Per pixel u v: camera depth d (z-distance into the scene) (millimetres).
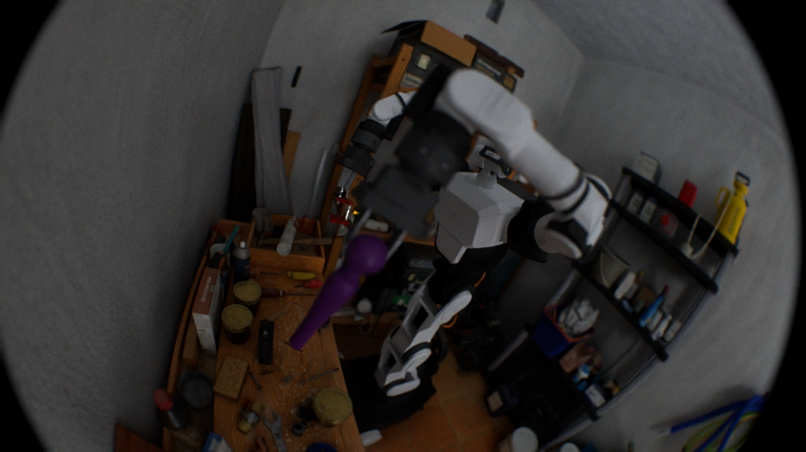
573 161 1781
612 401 880
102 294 206
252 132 1146
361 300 1720
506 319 2231
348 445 461
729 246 434
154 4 139
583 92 1634
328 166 1575
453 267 823
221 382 444
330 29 1105
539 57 1511
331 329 764
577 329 1326
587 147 1652
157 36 196
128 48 143
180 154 483
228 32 475
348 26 1122
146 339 354
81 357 125
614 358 1220
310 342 691
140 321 338
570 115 1790
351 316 1695
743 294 392
